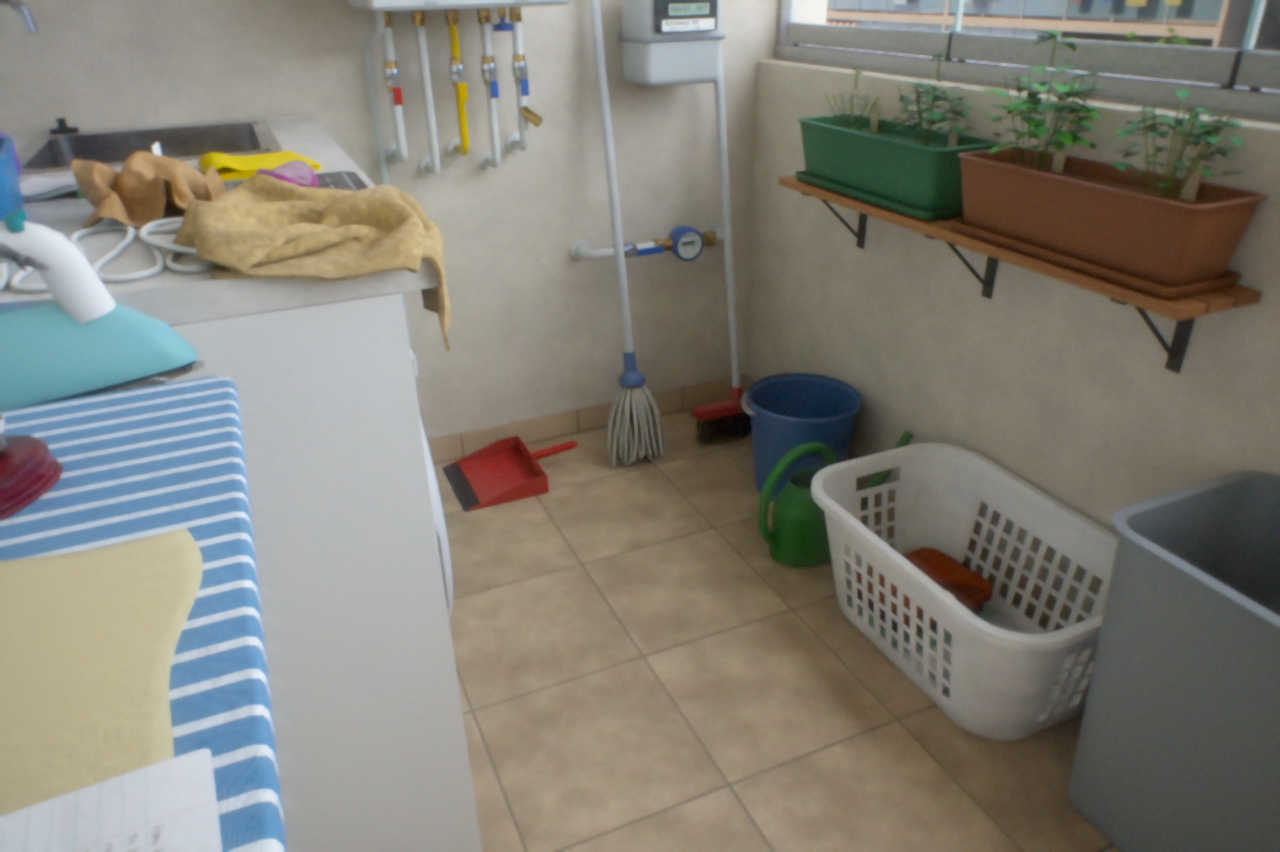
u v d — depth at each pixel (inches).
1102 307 58.83
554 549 79.06
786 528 74.46
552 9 80.18
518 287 89.65
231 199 38.11
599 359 96.82
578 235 90.00
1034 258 55.24
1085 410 61.73
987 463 69.80
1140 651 46.20
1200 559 50.92
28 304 27.38
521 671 65.24
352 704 43.61
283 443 36.90
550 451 91.12
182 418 24.57
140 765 13.61
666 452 94.72
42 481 21.02
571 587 74.10
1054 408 64.19
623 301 87.59
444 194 82.94
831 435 80.55
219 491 20.99
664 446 92.99
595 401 98.79
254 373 35.27
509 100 81.88
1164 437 56.55
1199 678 43.29
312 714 42.90
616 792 55.38
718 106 86.73
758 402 87.25
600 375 97.69
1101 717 49.77
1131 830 49.66
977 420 71.63
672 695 62.75
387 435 38.63
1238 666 41.20
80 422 24.48
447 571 47.85
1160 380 56.01
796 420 79.25
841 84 78.87
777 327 96.99
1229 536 51.20
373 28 74.98
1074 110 55.26
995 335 68.02
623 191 90.05
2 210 39.49
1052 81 61.11
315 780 44.57
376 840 47.83
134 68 69.38
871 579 63.84
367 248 35.92
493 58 76.74
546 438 97.74
